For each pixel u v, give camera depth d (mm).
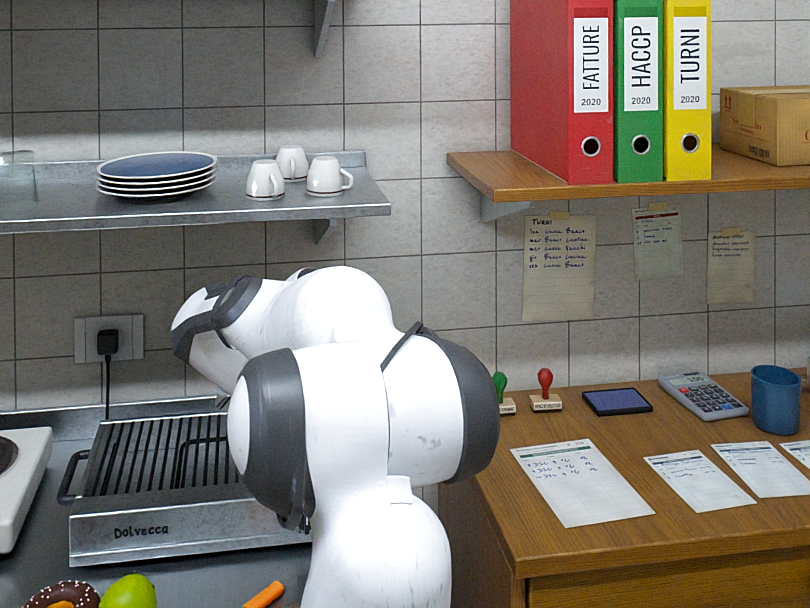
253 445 589
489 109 1598
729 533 1186
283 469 582
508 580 1166
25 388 1475
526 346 1615
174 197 1329
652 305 1654
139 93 1498
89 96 1485
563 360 1627
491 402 646
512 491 1288
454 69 1586
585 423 1488
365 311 713
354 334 694
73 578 1130
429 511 602
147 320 1506
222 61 1520
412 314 1580
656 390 1608
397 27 1568
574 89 1312
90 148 1487
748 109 1517
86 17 1483
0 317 1467
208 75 1516
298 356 639
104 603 1016
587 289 1631
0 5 1460
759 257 1687
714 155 1541
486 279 1601
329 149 1552
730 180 1350
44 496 1314
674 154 1340
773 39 1686
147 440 1325
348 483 593
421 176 1579
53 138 1477
